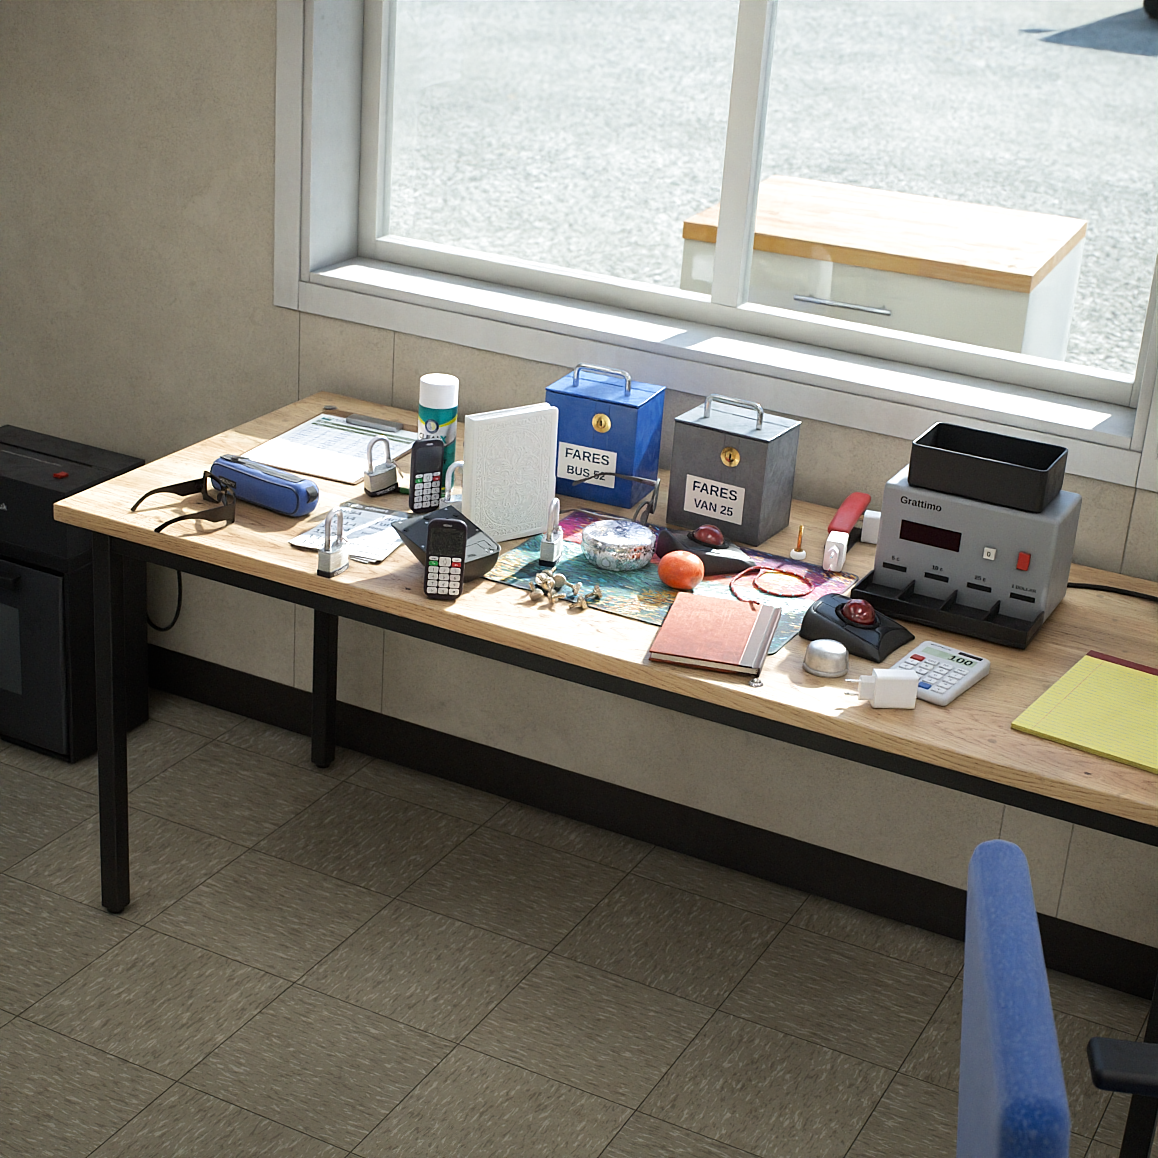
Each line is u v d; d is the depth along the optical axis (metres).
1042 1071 1.535
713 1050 3.140
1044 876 3.367
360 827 3.706
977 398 3.204
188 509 3.106
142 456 3.997
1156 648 2.852
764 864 3.616
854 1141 2.955
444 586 2.836
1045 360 3.290
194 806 3.738
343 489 3.232
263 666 4.023
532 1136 2.917
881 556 2.960
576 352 3.458
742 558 3.004
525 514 3.071
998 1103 1.527
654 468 3.305
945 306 4.217
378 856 3.615
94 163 3.821
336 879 3.533
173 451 3.955
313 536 3.020
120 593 3.176
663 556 2.935
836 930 3.486
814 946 3.434
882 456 3.264
